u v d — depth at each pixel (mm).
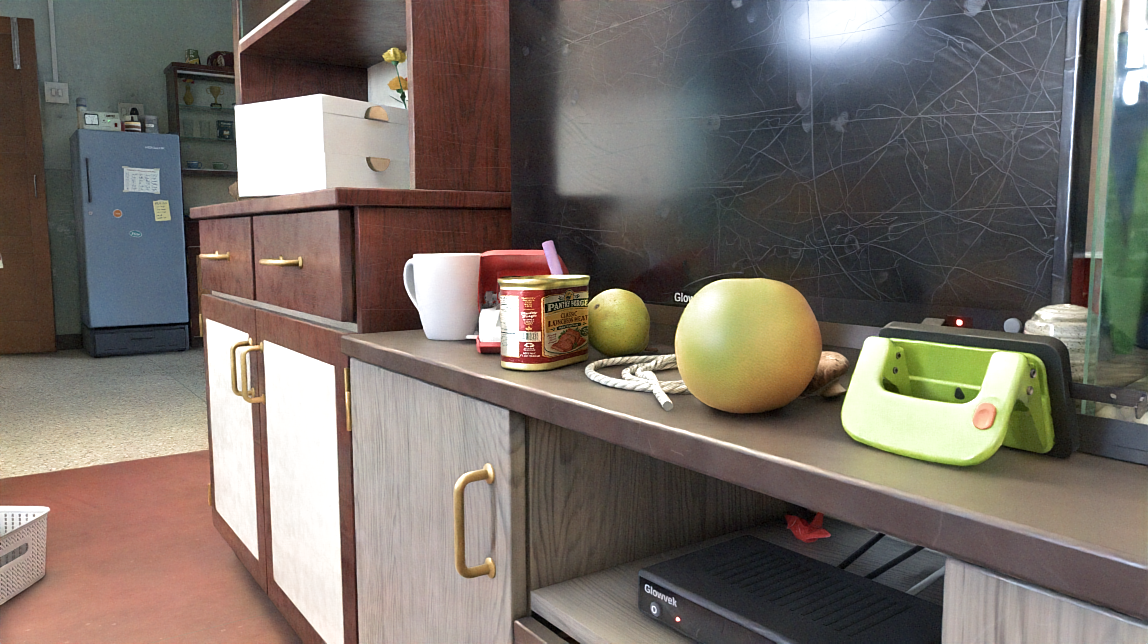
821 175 713
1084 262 566
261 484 1492
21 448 2853
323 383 1164
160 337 5130
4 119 4971
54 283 5279
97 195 4847
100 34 5307
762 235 772
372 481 1008
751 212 781
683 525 857
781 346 536
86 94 5291
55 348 5181
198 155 5677
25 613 1603
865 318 687
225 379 1671
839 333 947
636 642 657
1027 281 576
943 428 451
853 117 683
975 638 384
